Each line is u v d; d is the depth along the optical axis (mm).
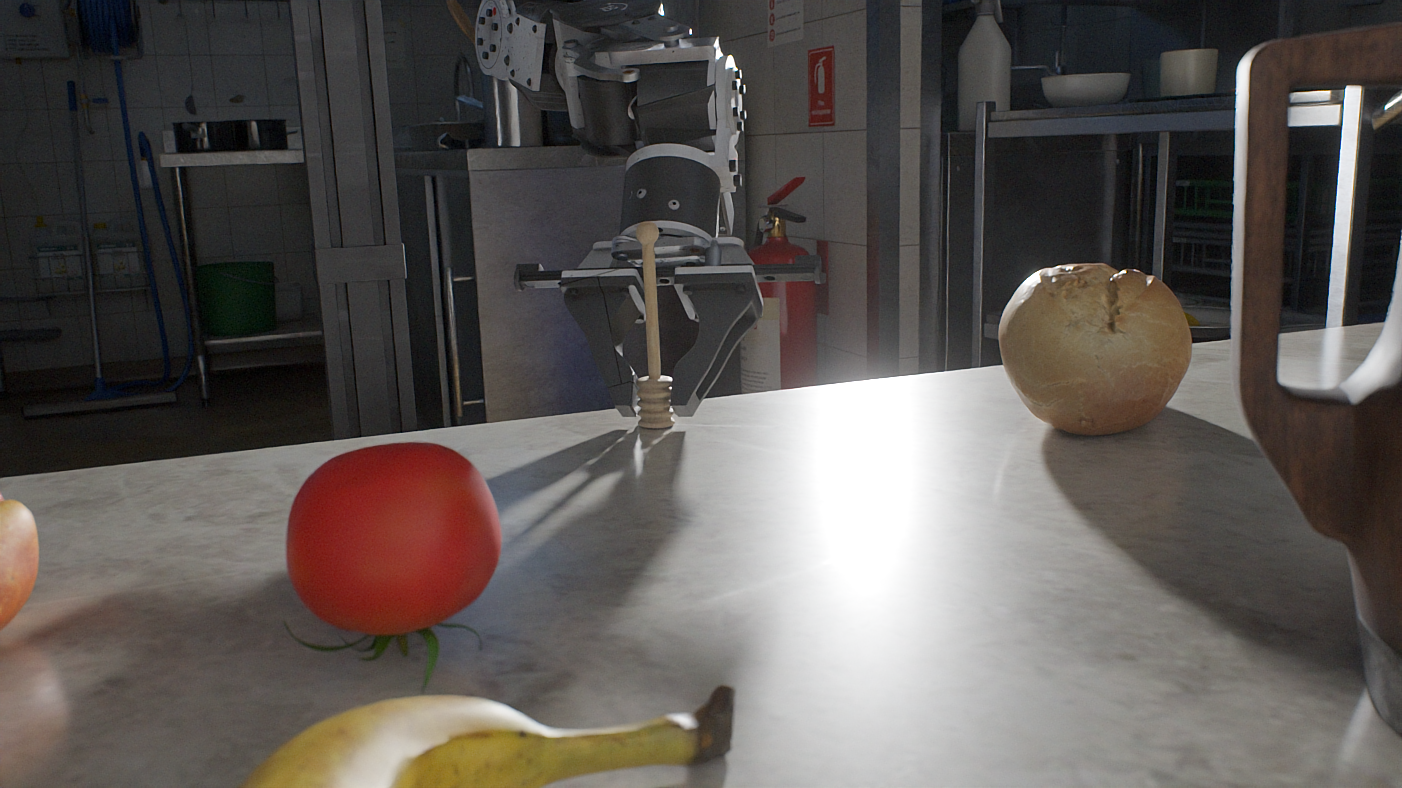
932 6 1962
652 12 719
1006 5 4768
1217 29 3819
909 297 2052
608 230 2335
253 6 4660
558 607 386
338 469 328
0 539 360
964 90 2123
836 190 2125
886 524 458
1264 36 3655
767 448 579
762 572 411
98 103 4511
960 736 294
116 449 3639
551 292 2312
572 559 430
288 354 4949
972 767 279
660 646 353
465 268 2477
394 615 318
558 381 2351
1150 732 293
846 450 570
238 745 301
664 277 651
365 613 316
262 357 4910
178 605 398
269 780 216
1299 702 306
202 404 4222
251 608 393
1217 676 322
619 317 645
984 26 2084
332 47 808
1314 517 286
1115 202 2191
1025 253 2132
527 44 786
